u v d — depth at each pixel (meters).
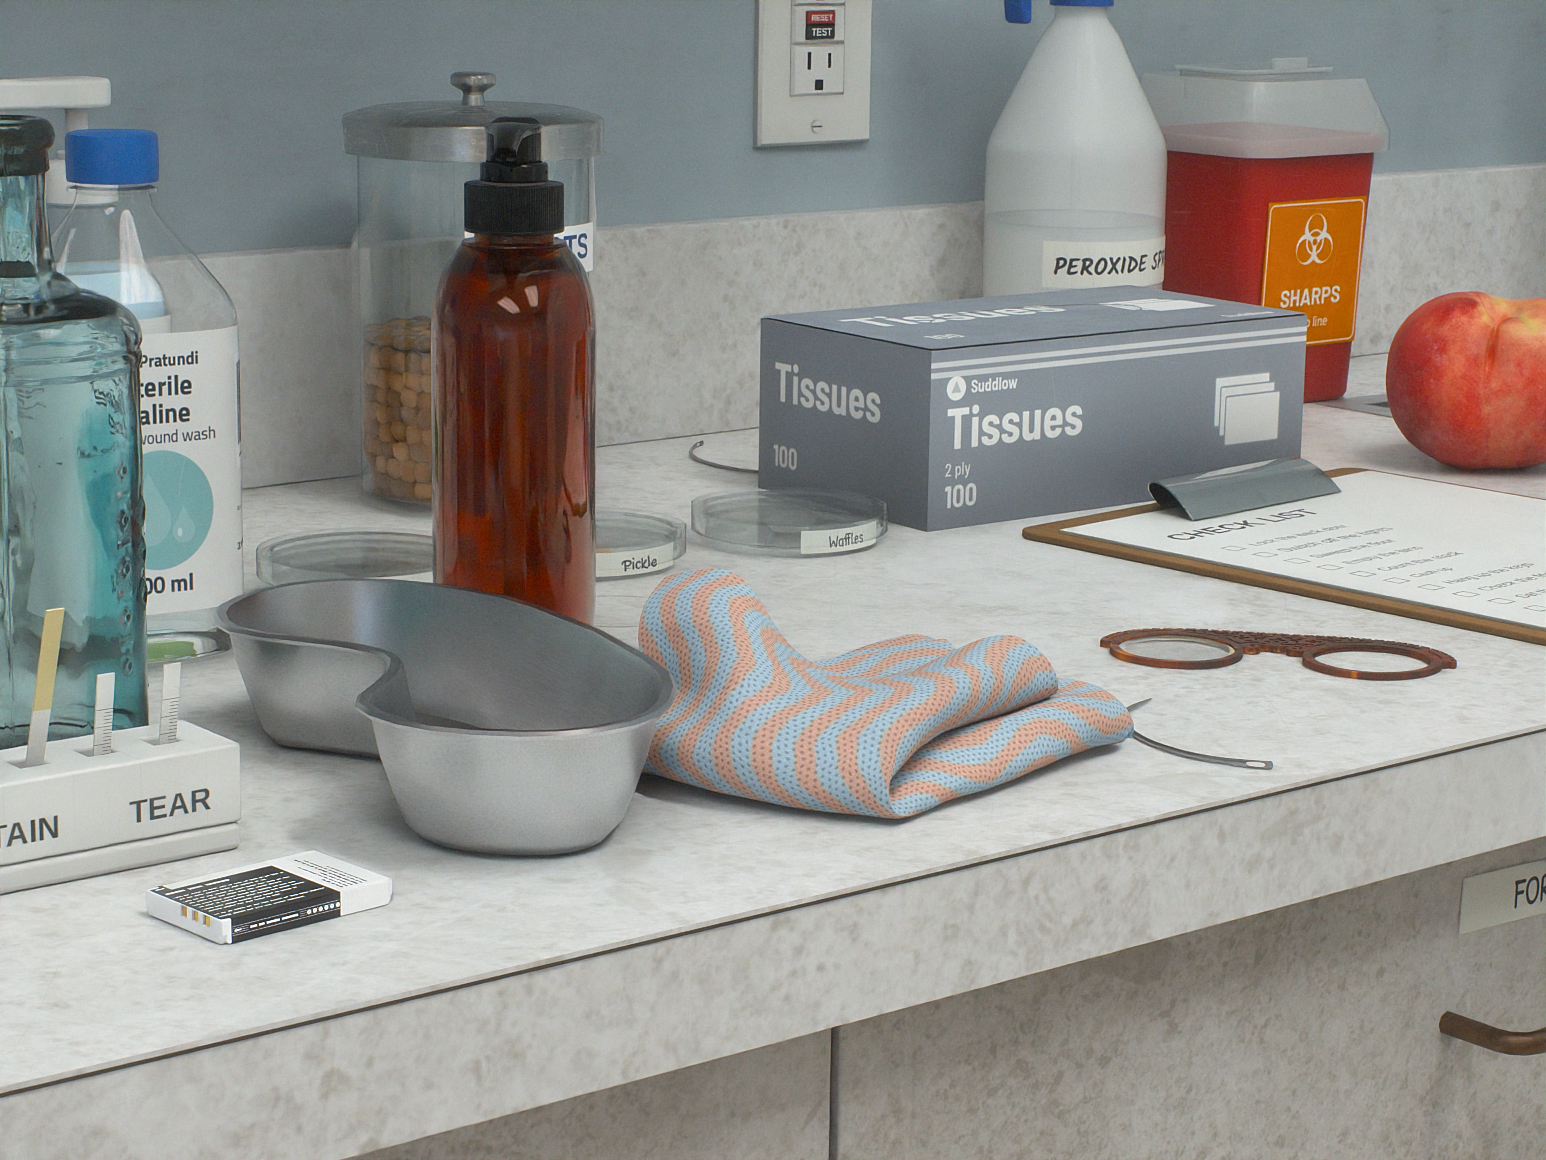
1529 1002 1.108
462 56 1.461
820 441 1.392
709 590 0.988
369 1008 0.780
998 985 0.944
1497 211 1.906
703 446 1.531
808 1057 0.902
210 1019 0.766
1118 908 0.941
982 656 0.976
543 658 1.005
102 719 0.875
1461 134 1.902
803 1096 0.903
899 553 1.299
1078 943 0.933
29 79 1.254
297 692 0.981
